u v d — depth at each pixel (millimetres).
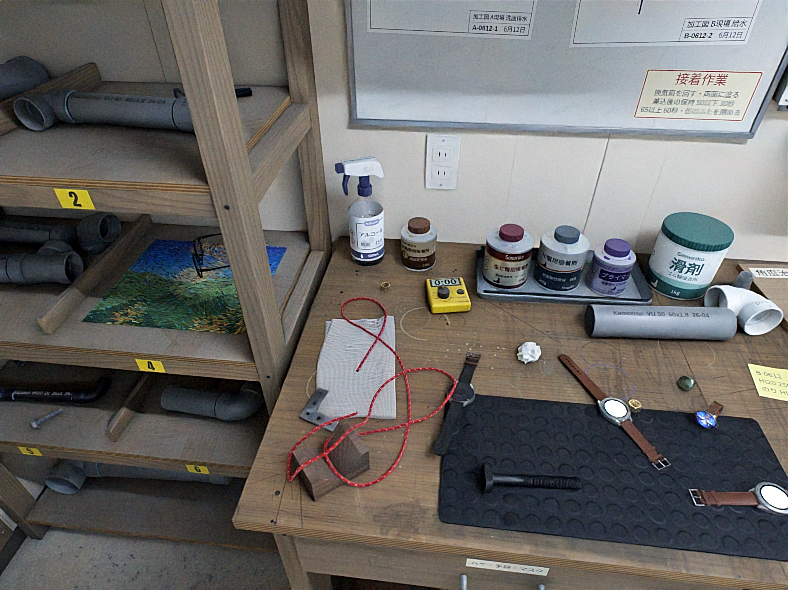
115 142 779
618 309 907
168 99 779
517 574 694
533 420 785
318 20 927
